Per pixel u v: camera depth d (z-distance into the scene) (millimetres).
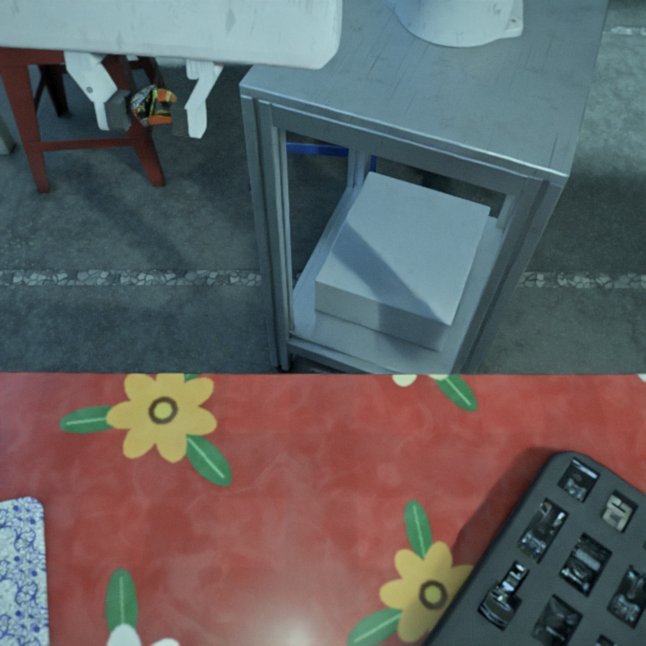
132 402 491
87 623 405
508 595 404
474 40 767
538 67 753
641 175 1670
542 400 497
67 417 484
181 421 483
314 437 478
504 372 1344
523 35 789
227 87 1838
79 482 456
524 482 461
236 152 1691
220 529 440
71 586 417
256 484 458
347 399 495
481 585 403
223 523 442
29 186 1618
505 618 389
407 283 1156
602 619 392
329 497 454
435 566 428
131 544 433
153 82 1597
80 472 460
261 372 1336
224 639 402
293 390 499
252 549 433
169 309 1418
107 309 1416
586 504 432
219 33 289
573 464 455
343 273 1166
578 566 417
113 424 481
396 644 402
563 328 1405
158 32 292
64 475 459
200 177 1639
